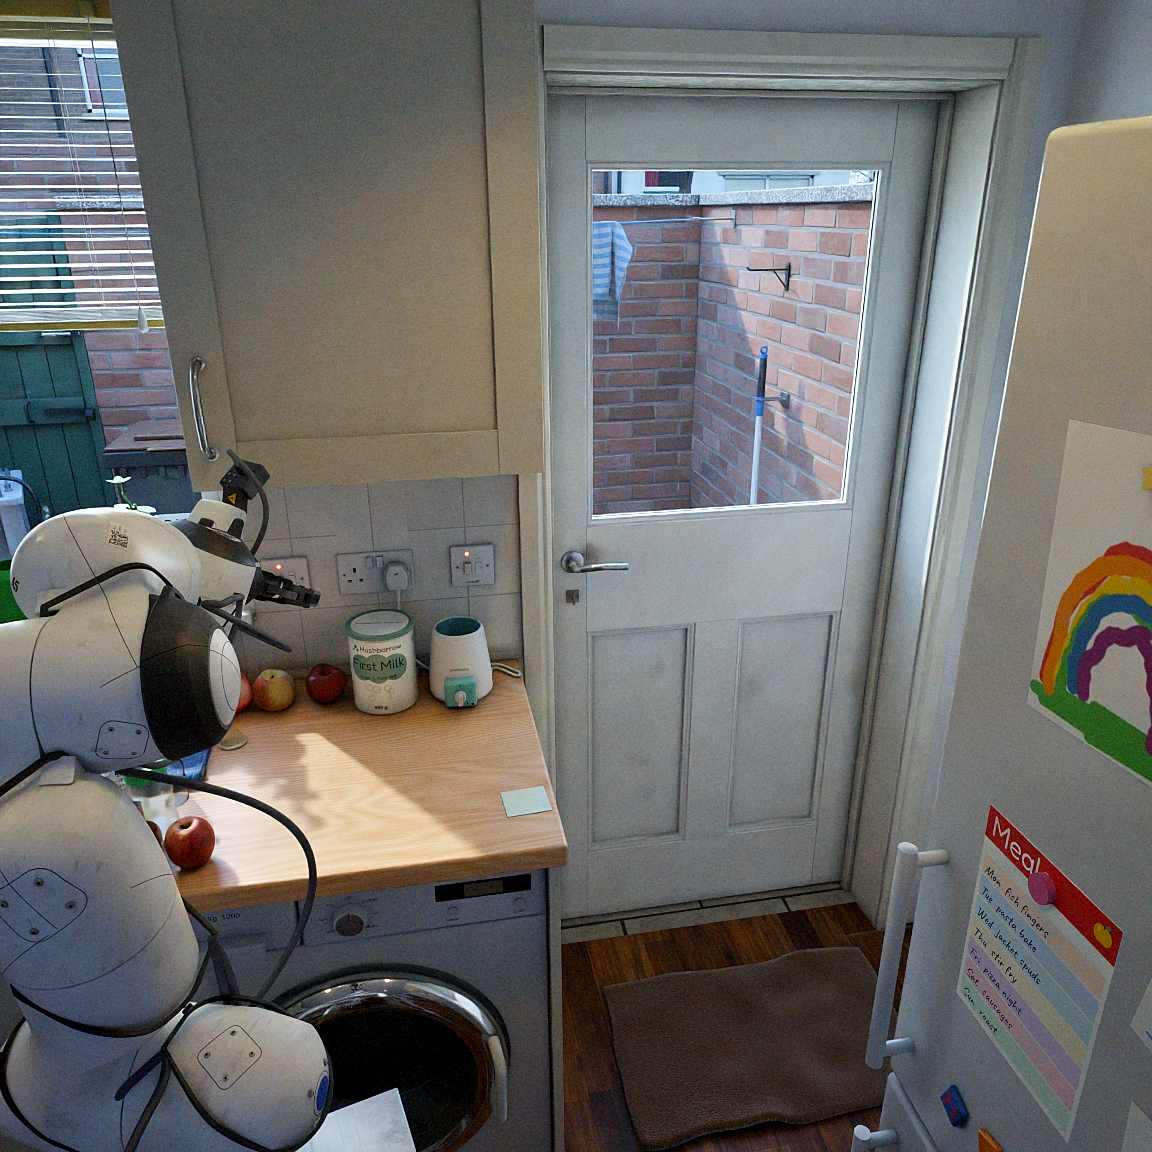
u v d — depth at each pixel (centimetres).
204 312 122.1
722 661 220.9
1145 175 70.0
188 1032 67.6
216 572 94.9
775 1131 186.5
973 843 99.3
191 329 122.6
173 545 71.4
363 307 126.3
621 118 172.1
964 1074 104.4
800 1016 210.5
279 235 121.1
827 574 217.3
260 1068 65.8
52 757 55.6
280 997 142.5
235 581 96.6
